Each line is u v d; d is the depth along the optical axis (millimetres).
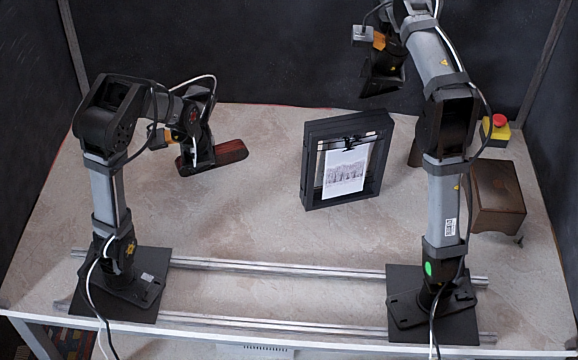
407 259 1246
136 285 1143
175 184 1378
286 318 1144
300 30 1391
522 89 1464
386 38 1093
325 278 1205
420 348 1107
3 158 1160
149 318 1105
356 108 1570
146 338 1796
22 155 1246
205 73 1512
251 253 1248
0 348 1983
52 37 1346
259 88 1543
